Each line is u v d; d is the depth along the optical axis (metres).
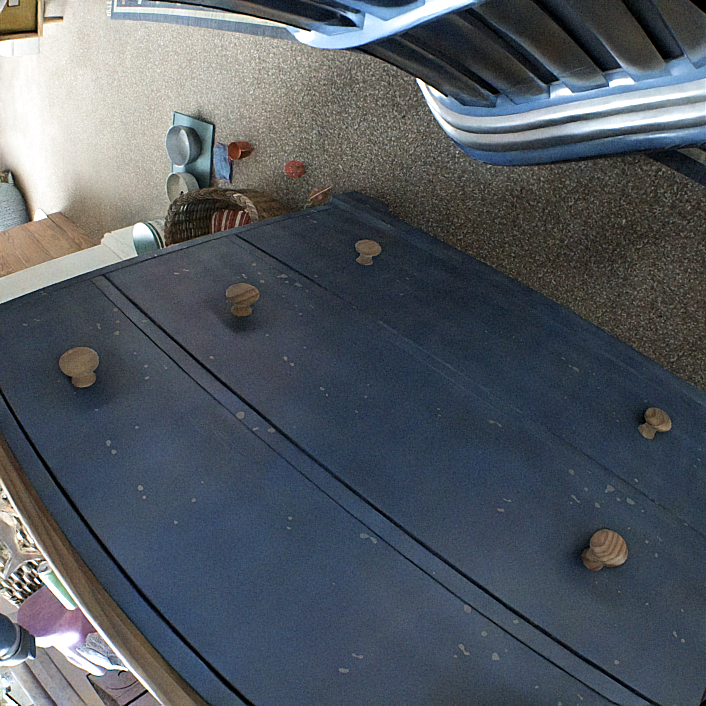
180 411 0.410
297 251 0.675
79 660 0.392
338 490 0.378
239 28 0.863
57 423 0.370
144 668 0.229
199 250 0.632
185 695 0.221
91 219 1.857
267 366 0.476
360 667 0.266
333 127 0.853
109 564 0.290
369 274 0.659
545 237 0.688
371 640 0.283
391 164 0.811
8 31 1.216
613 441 0.478
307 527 0.345
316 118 0.867
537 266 0.720
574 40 0.279
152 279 0.560
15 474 0.309
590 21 0.234
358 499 0.374
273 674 0.254
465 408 0.480
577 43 0.284
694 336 0.587
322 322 0.551
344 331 0.545
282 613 0.289
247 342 0.500
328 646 0.275
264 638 0.272
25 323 0.457
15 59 1.837
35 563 0.491
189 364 0.459
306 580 0.311
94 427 0.376
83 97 1.472
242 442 0.397
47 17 1.295
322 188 0.934
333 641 0.278
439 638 0.289
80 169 1.735
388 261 0.700
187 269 0.590
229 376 0.456
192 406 0.417
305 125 0.894
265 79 0.899
